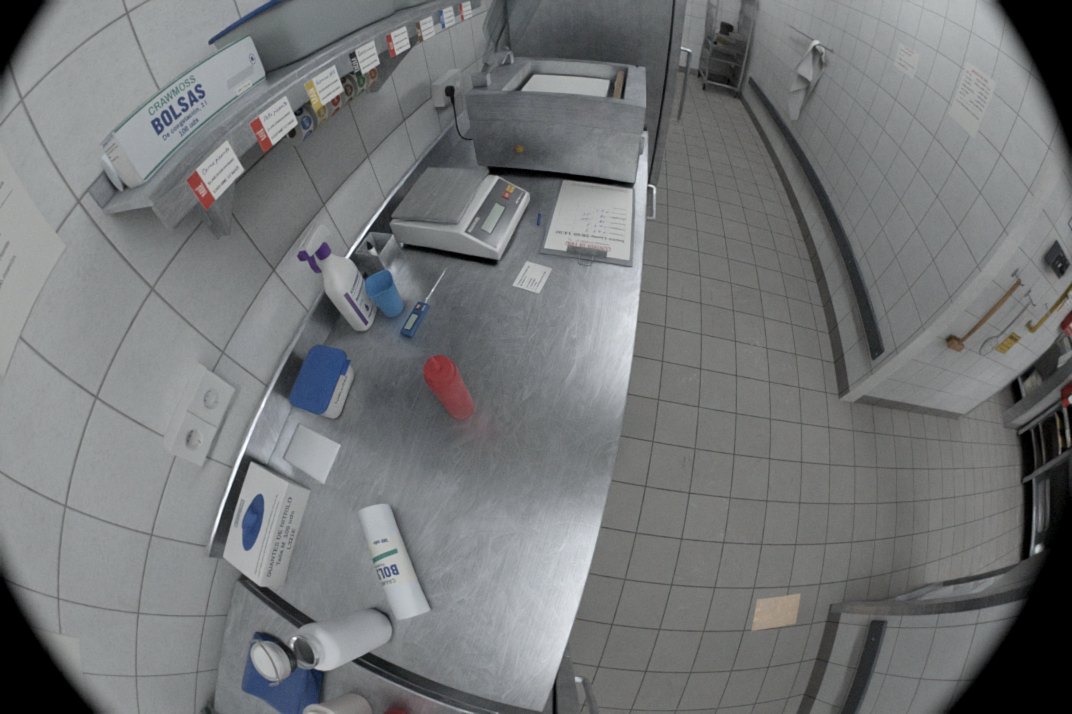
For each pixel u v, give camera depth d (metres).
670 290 1.865
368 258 0.794
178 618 0.310
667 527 1.235
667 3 1.014
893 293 1.050
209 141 0.218
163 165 0.212
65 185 0.154
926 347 0.864
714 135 2.824
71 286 0.201
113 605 0.168
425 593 0.487
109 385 0.279
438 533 0.547
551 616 0.457
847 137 1.367
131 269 0.307
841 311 1.508
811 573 0.976
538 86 1.001
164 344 0.388
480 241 0.826
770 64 2.366
